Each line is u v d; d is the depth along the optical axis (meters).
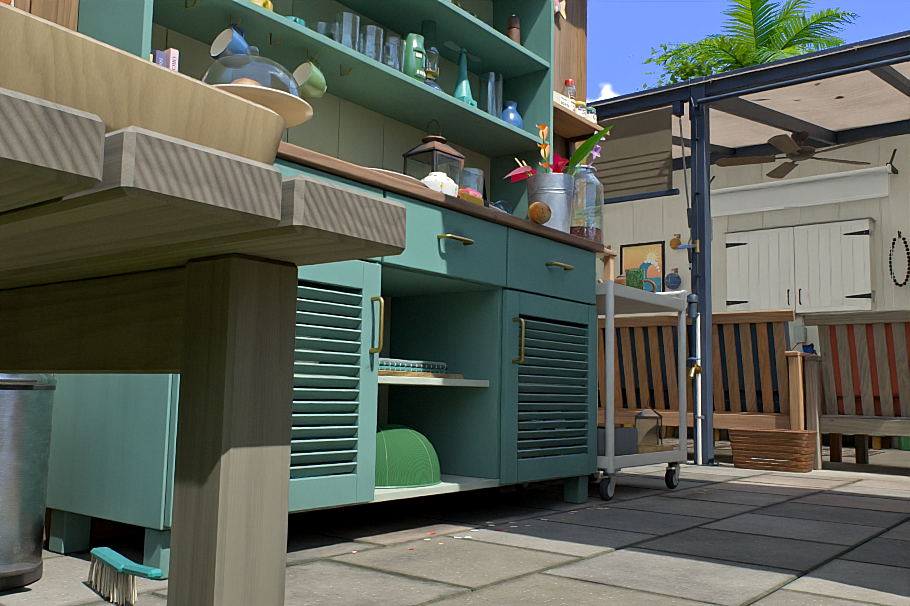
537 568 1.684
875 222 6.706
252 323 0.421
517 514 2.437
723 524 2.329
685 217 7.701
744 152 7.377
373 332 1.936
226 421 0.408
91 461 1.673
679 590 1.522
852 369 4.228
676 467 3.211
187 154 0.317
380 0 2.500
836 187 6.611
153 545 1.533
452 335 2.473
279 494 0.430
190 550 0.414
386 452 2.077
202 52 2.127
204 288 0.428
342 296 1.869
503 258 2.372
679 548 1.946
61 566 1.622
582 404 2.685
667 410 4.772
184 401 0.429
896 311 4.029
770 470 4.134
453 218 2.197
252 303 0.422
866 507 2.789
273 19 1.988
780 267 6.939
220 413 0.410
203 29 2.049
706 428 4.383
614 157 4.890
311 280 1.793
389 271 2.079
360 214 0.389
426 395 2.512
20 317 0.577
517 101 3.064
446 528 2.156
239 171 0.335
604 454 2.847
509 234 2.402
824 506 2.790
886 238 6.646
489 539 2.006
